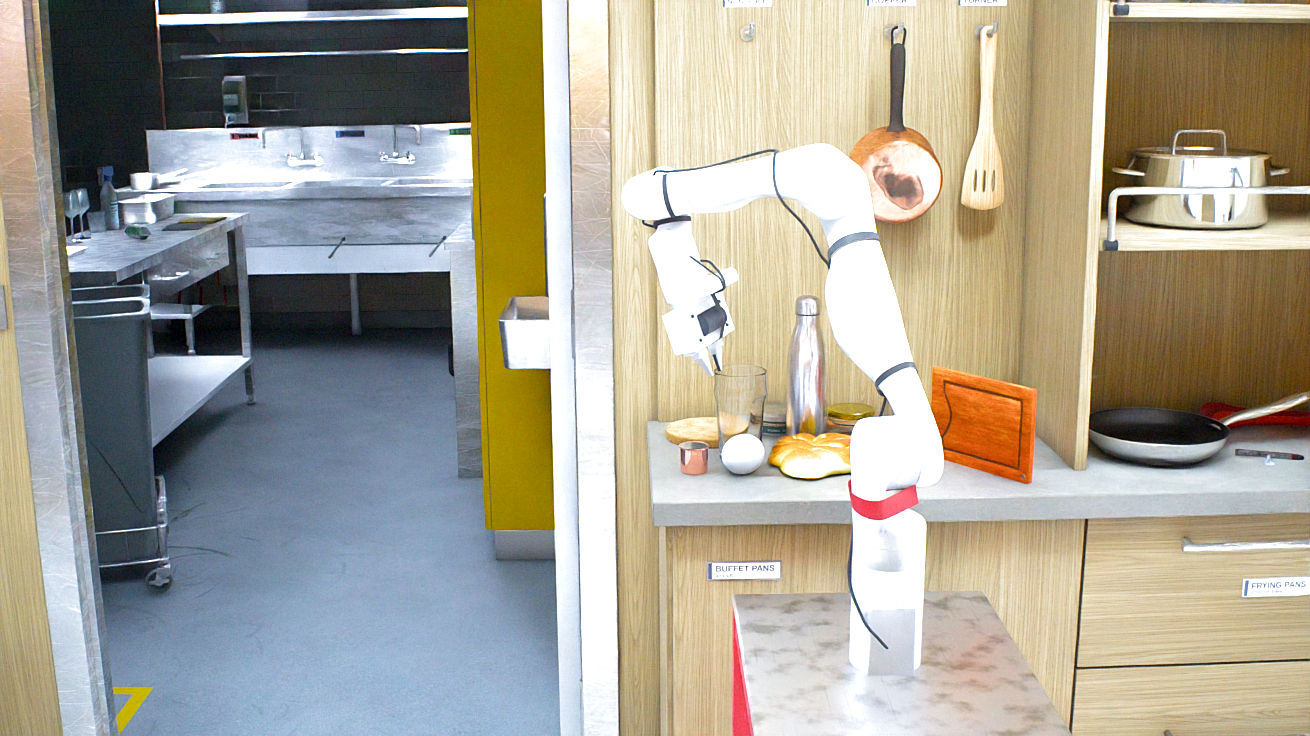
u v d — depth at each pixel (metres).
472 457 5.190
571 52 2.382
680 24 2.361
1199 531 2.091
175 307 7.613
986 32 2.315
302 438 5.769
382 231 7.299
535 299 4.049
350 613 3.940
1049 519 2.067
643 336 2.490
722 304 2.174
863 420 1.705
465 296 5.066
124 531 4.011
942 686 1.694
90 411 3.914
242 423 6.016
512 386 4.238
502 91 4.058
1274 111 2.387
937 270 2.446
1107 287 2.452
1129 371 2.483
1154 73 2.374
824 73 2.377
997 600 2.113
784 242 2.437
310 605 3.999
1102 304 2.458
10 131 2.410
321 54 7.673
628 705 2.636
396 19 7.672
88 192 7.941
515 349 3.710
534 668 3.574
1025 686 1.687
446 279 8.042
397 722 3.284
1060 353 2.240
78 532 2.594
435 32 7.756
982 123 2.342
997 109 2.388
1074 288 2.164
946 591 1.996
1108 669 2.138
